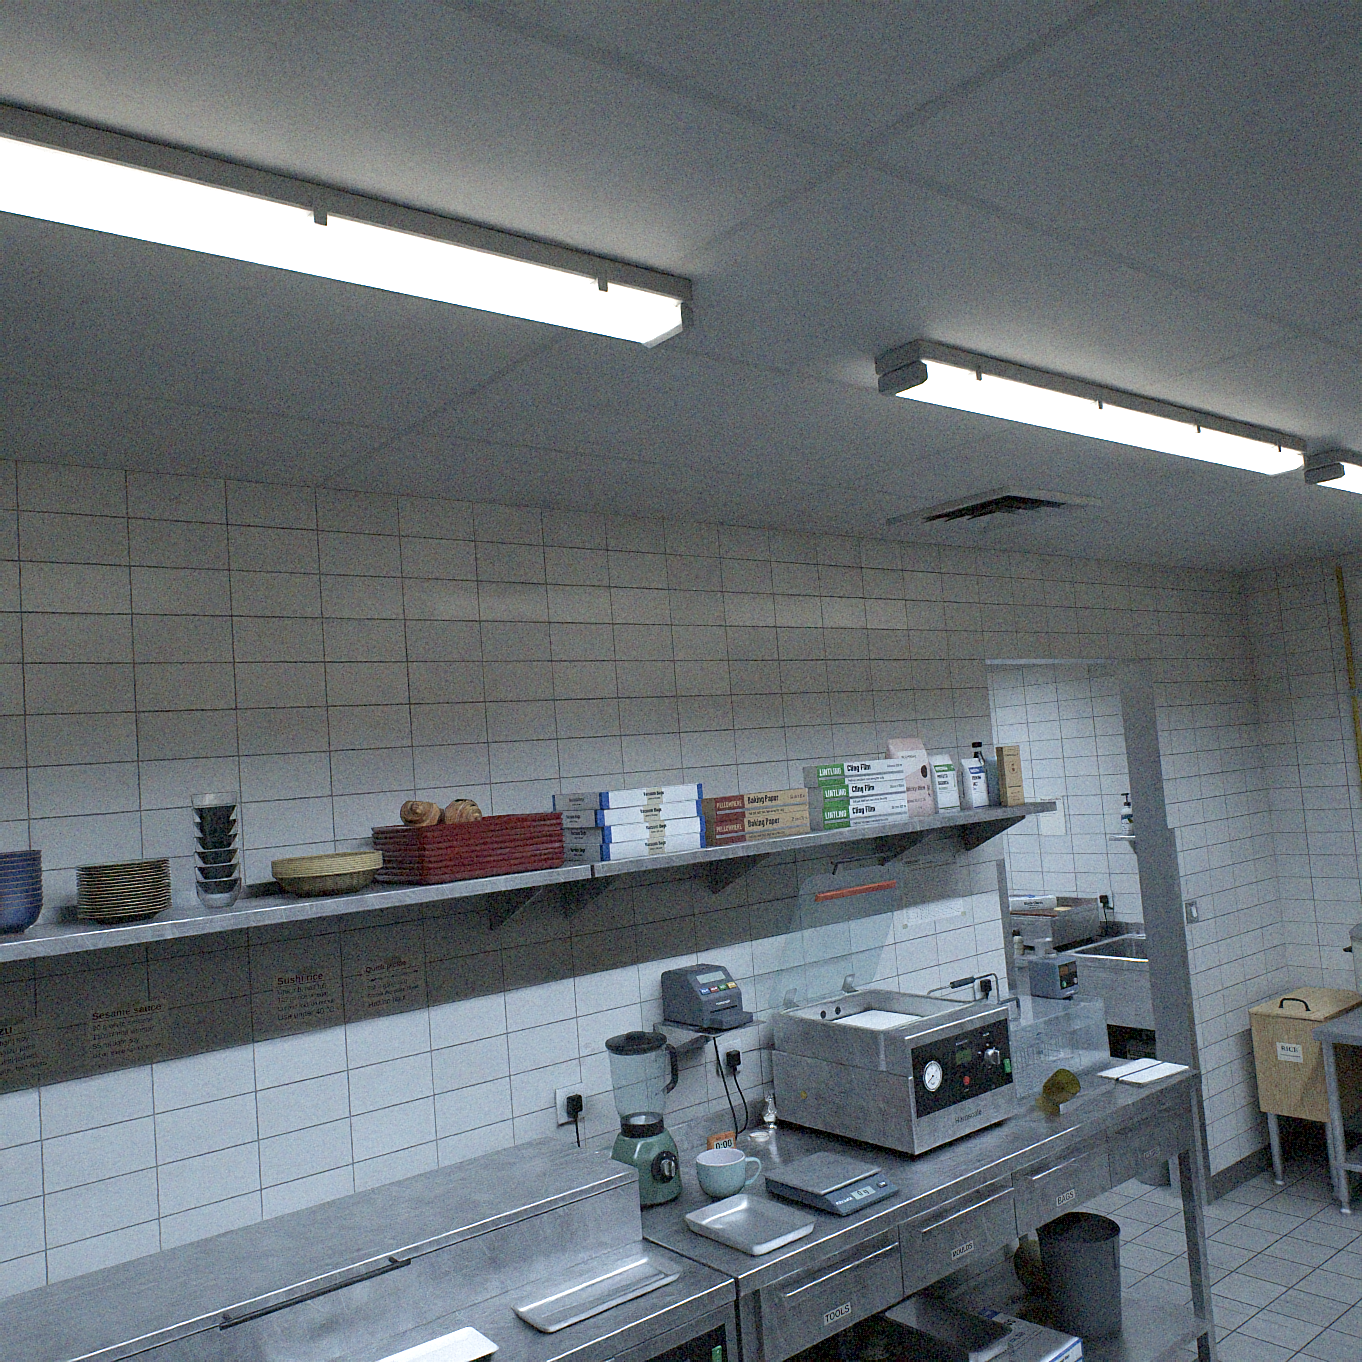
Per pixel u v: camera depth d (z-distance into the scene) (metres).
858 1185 2.656
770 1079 3.330
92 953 2.285
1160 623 4.934
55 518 2.327
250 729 2.523
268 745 2.543
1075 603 4.550
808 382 2.206
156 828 2.383
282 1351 2.040
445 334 1.832
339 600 2.680
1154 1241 4.396
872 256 1.668
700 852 2.868
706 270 1.672
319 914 2.265
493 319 1.788
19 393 1.938
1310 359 2.301
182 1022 2.374
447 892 2.437
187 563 2.477
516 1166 2.608
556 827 2.640
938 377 2.049
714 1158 2.809
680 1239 2.510
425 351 1.897
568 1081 2.919
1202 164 1.470
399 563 2.783
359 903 2.317
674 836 2.867
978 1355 2.875
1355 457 3.146
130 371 1.881
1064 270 1.771
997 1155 2.871
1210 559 4.942
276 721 2.560
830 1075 3.090
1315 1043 4.691
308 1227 2.333
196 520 2.498
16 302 1.596
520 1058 2.843
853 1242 2.504
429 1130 2.678
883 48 1.176
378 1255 2.164
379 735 2.705
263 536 2.585
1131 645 4.772
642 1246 2.489
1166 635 4.954
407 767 2.740
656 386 2.160
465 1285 2.263
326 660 2.645
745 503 3.189
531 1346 2.085
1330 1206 4.580
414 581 2.802
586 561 3.122
